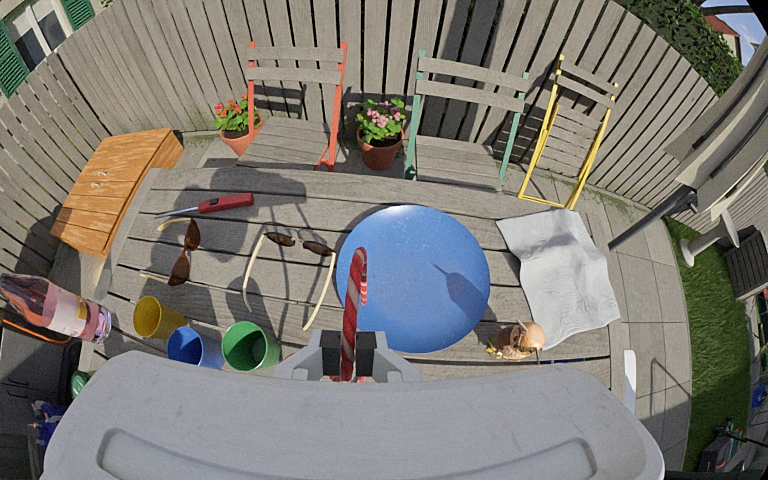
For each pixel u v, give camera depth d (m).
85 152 1.335
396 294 0.463
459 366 0.414
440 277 0.478
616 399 0.060
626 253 1.370
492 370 0.411
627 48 0.650
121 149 1.344
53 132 0.921
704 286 1.225
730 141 0.199
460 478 0.050
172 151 1.492
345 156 1.574
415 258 0.492
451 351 0.425
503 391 0.078
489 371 0.410
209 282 0.460
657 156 1.084
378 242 0.501
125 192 1.168
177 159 1.567
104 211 1.110
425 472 0.051
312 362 0.109
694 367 0.938
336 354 0.116
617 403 0.057
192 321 1.120
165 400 0.059
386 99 1.335
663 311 1.181
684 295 1.231
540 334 0.318
